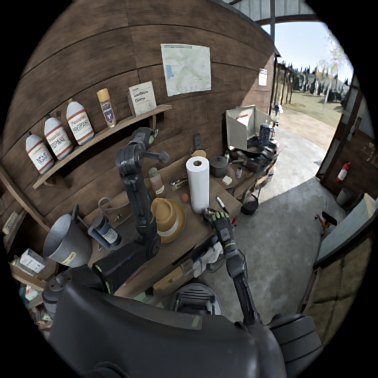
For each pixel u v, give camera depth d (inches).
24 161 10.14
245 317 9.85
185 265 42.68
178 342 2.56
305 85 984.43
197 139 36.19
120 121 21.12
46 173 11.95
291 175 76.47
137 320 3.41
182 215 26.78
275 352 2.03
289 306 27.01
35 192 13.81
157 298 34.34
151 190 34.55
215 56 26.41
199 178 20.11
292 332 2.39
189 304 30.97
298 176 74.24
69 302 2.96
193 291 33.80
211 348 2.31
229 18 20.59
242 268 12.78
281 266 39.00
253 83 40.80
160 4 12.71
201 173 19.53
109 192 28.17
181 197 28.34
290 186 69.14
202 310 26.97
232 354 2.02
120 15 10.69
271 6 22.16
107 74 15.91
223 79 32.17
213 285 41.44
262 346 2.47
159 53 19.34
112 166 25.86
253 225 56.65
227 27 22.25
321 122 197.50
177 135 33.41
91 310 3.00
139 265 12.84
